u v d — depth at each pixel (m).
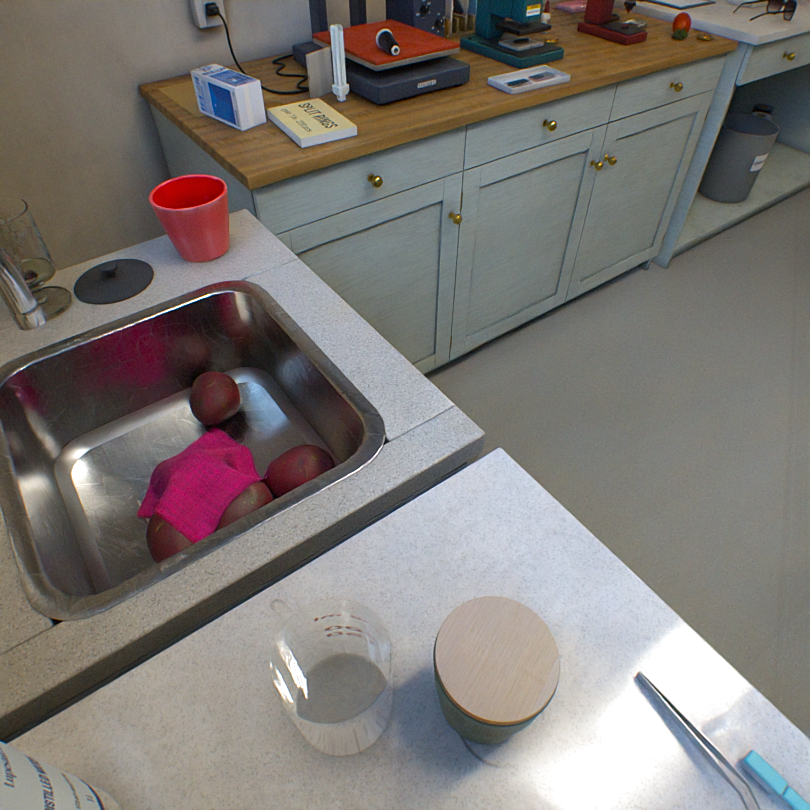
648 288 2.321
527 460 1.723
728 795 0.392
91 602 0.491
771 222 2.693
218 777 0.403
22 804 0.267
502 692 0.357
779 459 1.717
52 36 1.316
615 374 1.976
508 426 1.816
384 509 0.593
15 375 0.698
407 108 1.336
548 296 2.049
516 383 1.948
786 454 1.730
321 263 1.357
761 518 1.576
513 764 0.408
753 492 1.636
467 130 1.363
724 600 1.414
